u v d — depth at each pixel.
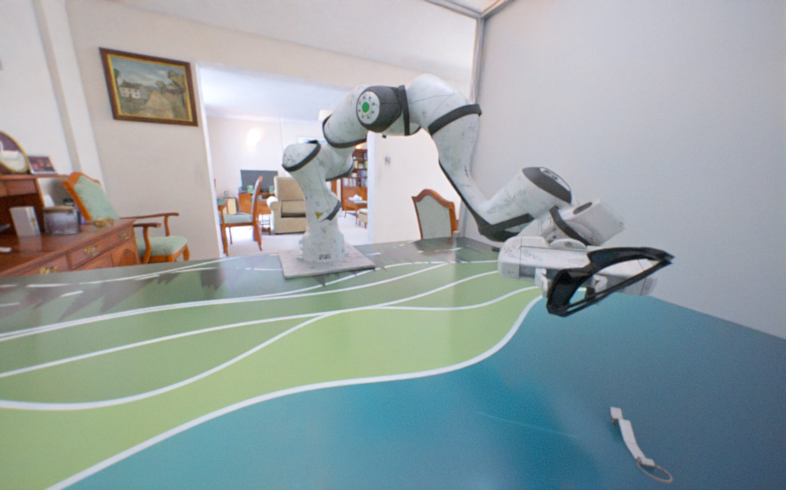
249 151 7.084
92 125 2.400
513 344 0.517
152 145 2.606
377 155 3.621
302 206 4.951
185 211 2.836
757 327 0.592
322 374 0.427
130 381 0.402
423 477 0.285
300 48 2.962
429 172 4.036
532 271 0.432
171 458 0.297
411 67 3.502
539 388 0.411
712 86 0.623
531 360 0.473
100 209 2.145
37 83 1.909
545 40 0.963
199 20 2.533
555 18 0.926
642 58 0.730
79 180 2.048
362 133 0.767
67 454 0.298
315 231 0.906
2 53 1.656
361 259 0.963
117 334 0.514
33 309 0.594
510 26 1.085
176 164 2.717
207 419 0.345
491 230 0.579
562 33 0.909
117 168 2.534
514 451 0.315
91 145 2.377
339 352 0.480
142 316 0.578
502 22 1.118
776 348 0.528
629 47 0.753
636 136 0.754
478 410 0.369
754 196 0.582
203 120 2.776
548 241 0.491
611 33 0.787
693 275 0.674
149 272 0.821
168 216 2.614
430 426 0.344
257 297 0.679
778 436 0.343
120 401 0.367
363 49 3.032
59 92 2.071
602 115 0.823
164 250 2.244
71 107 2.156
